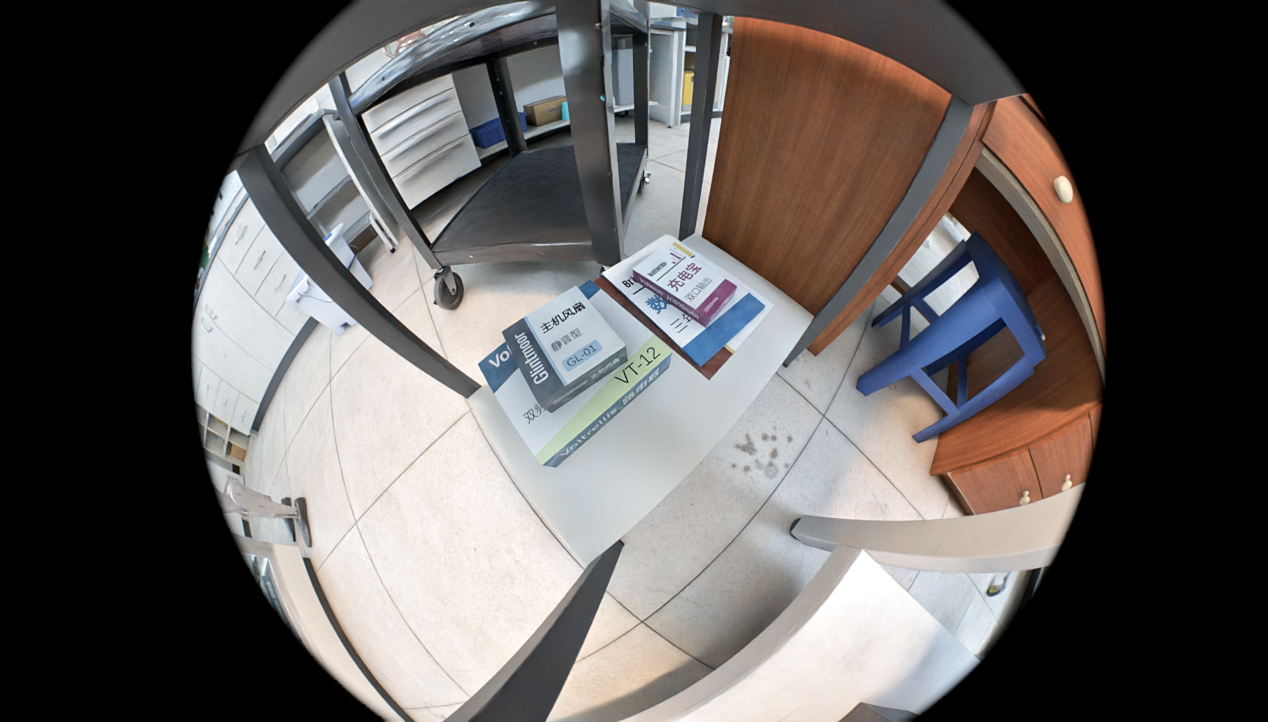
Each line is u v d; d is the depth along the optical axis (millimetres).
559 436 306
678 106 1376
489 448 496
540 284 719
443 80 461
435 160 685
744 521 433
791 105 274
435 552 359
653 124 1520
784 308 472
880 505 412
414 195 731
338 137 328
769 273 569
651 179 1026
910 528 161
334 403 501
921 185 165
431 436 496
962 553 69
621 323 385
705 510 447
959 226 867
